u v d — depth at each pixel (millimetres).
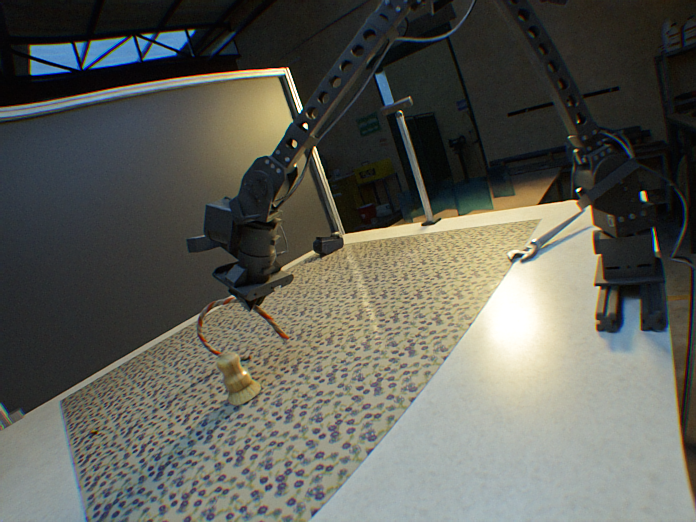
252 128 1437
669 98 2179
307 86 4990
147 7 3931
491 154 3847
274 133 1520
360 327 719
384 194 4964
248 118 1424
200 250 597
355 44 455
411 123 6738
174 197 1185
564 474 268
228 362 565
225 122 1345
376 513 304
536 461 296
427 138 7139
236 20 5262
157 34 4617
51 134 876
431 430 392
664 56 2092
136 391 737
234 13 5223
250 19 4157
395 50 3986
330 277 1128
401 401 461
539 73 444
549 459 291
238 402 569
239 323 982
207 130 1287
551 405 356
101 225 996
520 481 282
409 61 7305
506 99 3490
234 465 426
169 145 1175
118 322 1017
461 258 905
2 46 2533
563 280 611
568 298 549
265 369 671
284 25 4762
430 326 629
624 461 250
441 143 7576
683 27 2122
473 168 7480
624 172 411
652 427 266
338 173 4987
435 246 1078
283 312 955
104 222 1004
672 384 298
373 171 4489
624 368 354
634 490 223
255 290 564
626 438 270
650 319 383
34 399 799
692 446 909
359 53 4271
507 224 1048
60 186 900
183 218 1208
